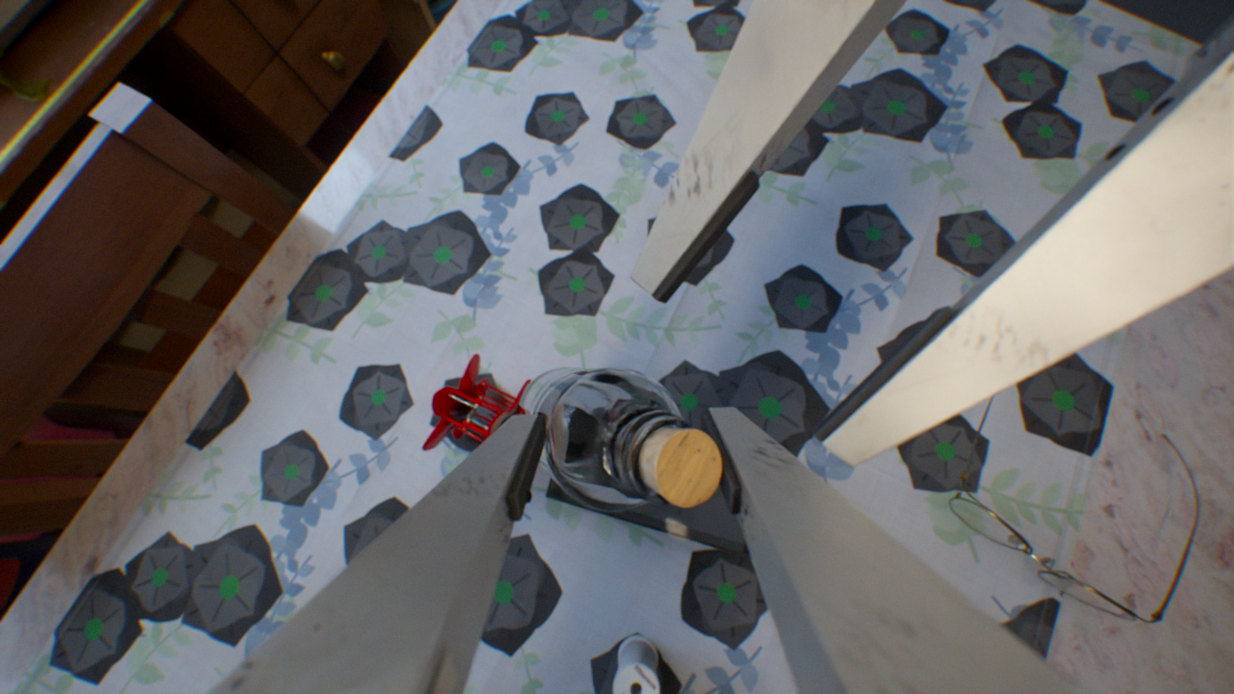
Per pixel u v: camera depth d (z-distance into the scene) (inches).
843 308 13.98
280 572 13.11
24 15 22.72
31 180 32.09
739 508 3.16
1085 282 2.43
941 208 14.65
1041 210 14.36
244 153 43.99
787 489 2.91
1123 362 12.92
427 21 42.29
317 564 13.09
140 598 13.21
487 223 15.83
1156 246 2.29
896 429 2.88
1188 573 11.36
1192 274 2.24
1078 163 14.72
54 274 12.36
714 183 3.31
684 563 12.35
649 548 12.53
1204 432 12.23
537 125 16.84
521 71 17.63
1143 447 12.26
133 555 13.58
